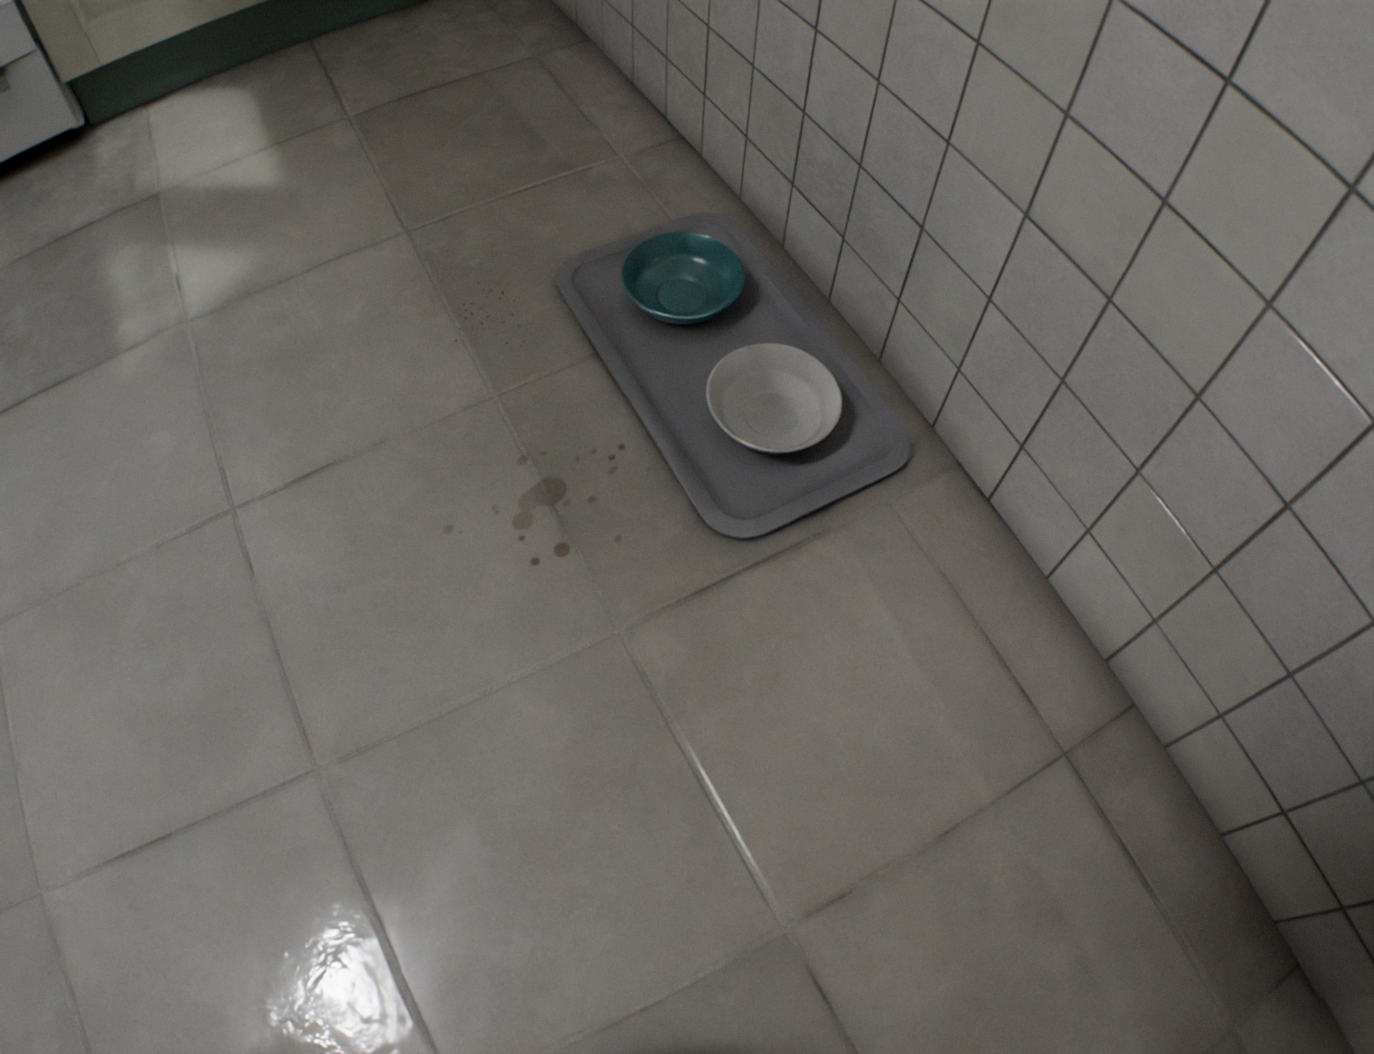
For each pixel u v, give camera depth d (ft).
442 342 3.159
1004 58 1.898
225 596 2.676
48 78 3.450
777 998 2.123
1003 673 2.545
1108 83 1.657
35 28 3.248
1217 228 1.575
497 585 2.695
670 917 2.230
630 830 2.343
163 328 3.236
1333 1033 1.958
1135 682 2.440
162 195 3.647
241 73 4.124
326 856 2.297
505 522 2.800
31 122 3.572
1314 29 1.162
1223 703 2.099
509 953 2.183
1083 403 2.220
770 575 2.708
